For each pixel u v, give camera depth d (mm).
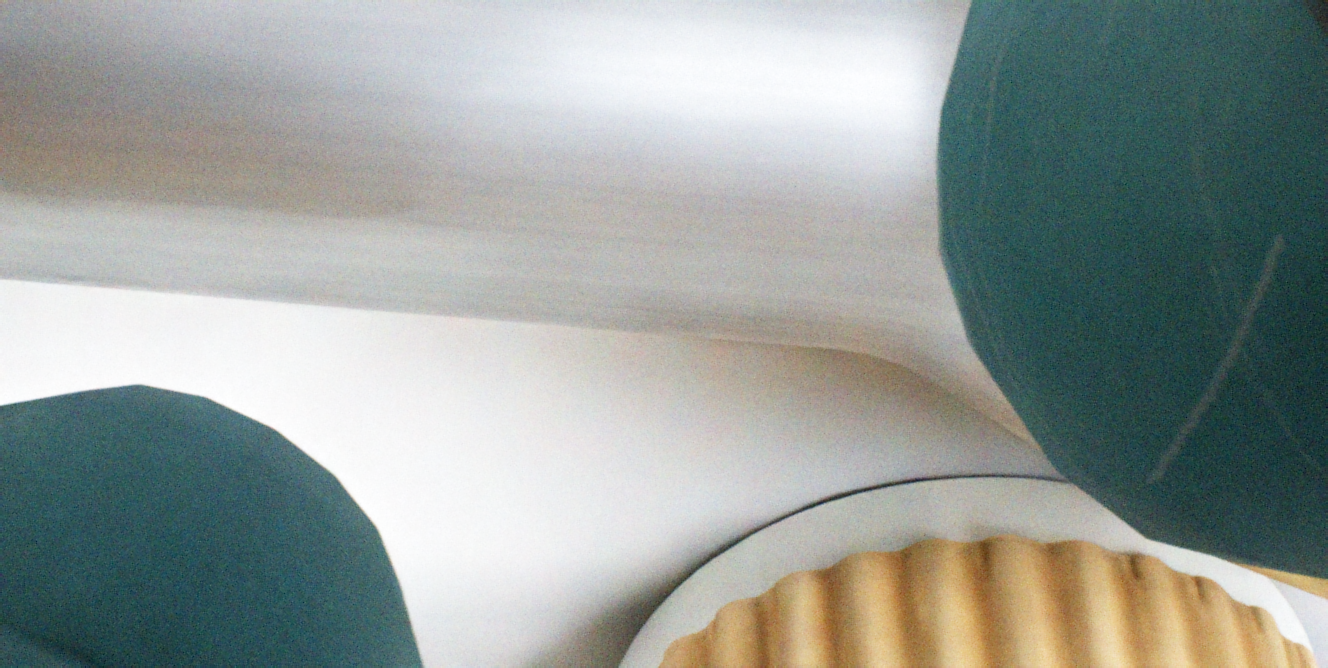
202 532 83
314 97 146
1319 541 83
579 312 155
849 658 203
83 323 206
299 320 206
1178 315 79
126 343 207
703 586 217
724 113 147
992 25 86
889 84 148
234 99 146
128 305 205
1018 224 83
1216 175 77
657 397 211
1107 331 82
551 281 152
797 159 148
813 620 207
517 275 152
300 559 85
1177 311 79
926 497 213
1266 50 76
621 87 147
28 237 150
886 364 209
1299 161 75
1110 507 88
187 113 146
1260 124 76
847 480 215
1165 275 79
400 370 209
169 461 85
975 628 203
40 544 82
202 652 82
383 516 217
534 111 147
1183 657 203
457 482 215
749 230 150
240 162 147
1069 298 82
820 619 207
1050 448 87
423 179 148
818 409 211
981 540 210
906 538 211
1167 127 78
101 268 152
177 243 150
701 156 148
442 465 214
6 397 210
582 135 147
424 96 146
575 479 215
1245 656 208
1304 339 77
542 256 151
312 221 149
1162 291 80
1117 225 80
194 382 209
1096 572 207
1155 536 88
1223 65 77
